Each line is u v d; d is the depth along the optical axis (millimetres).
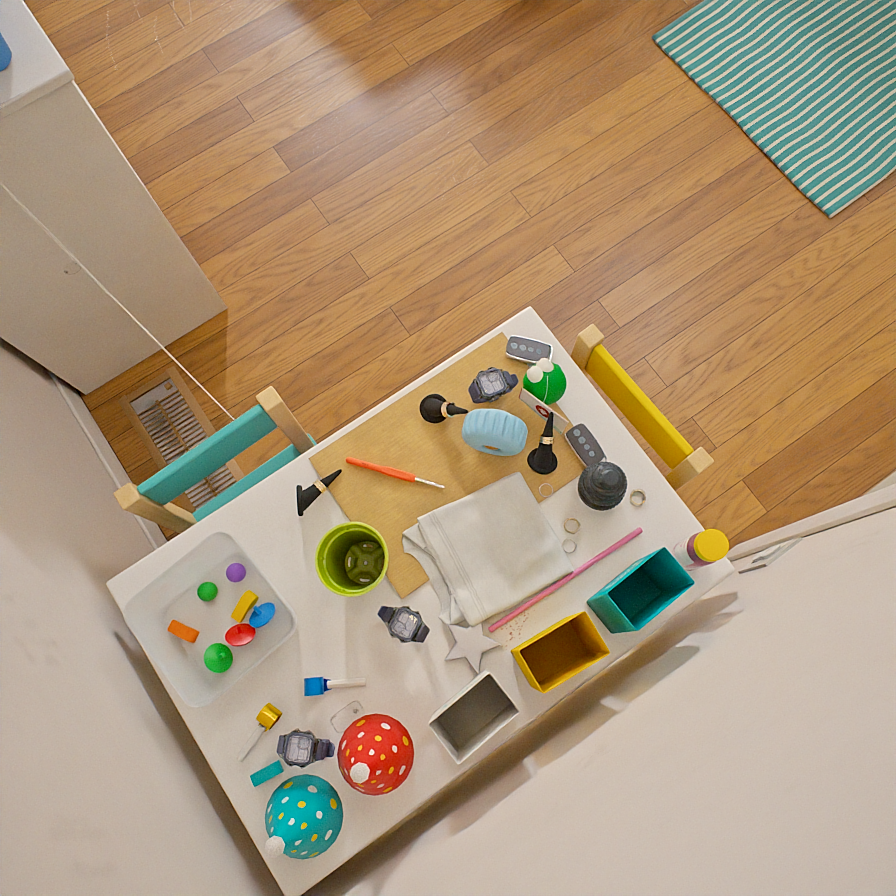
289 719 972
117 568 1198
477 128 1761
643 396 1063
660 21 1831
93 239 1249
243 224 1703
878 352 1624
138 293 1432
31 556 945
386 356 1626
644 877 417
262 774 940
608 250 1685
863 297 1655
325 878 1153
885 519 864
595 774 680
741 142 1750
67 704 805
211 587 986
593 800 611
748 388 1606
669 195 1717
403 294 1660
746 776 452
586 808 604
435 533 1016
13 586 856
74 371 1514
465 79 1793
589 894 445
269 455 1574
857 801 343
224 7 1845
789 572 952
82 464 1363
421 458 1050
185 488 1110
